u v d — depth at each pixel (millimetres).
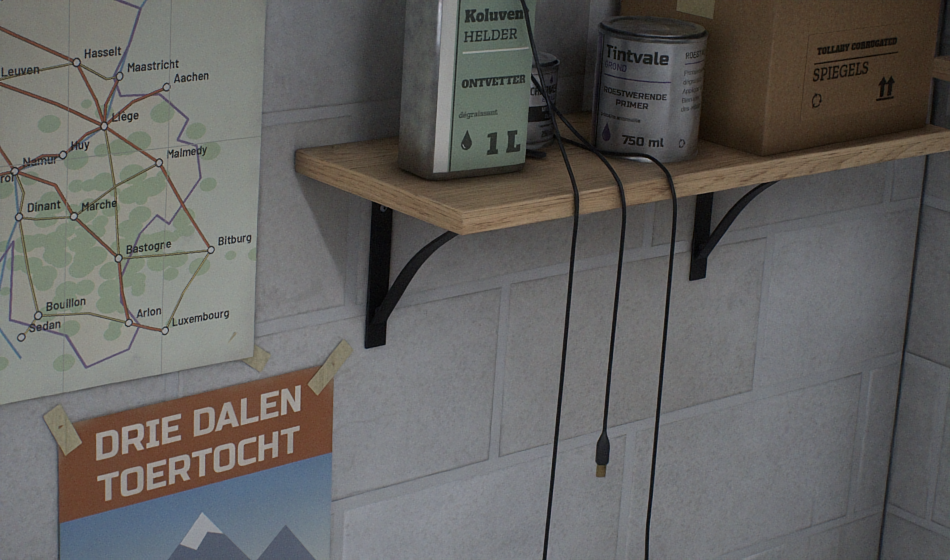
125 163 1928
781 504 2669
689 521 2563
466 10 1933
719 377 2534
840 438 2714
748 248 2510
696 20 2169
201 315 2024
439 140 1956
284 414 2120
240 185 2017
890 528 2809
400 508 2257
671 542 2551
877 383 2735
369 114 2102
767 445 2623
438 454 2271
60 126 1876
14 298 1890
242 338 2059
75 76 1874
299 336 2112
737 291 2517
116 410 1995
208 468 2075
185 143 1963
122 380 1984
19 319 1898
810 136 2177
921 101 2289
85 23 1868
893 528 2805
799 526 2703
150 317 1987
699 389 2516
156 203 1960
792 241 2559
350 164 2007
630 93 2072
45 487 1965
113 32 1889
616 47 2070
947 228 2677
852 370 2697
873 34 2206
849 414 2714
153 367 2002
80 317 1938
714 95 2166
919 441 2755
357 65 2075
